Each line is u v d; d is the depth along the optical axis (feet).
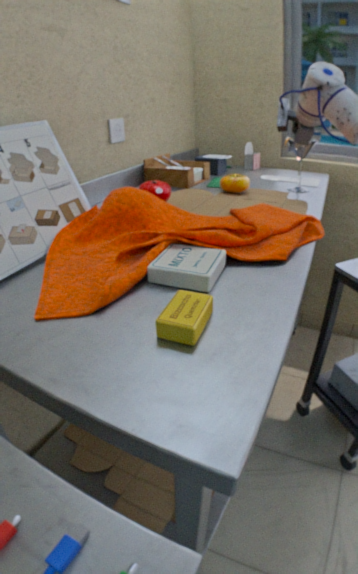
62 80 2.781
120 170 3.744
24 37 2.297
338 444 3.693
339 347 5.391
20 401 3.058
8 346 1.395
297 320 5.660
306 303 5.785
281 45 4.211
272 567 2.497
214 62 4.802
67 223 2.491
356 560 2.397
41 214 2.323
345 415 3.378
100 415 1.055
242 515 3.044
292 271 1.907
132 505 2.584
